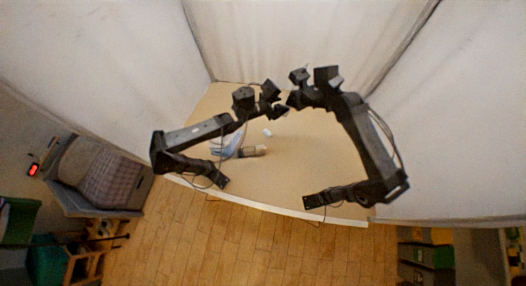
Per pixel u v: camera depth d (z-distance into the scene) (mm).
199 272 960
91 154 894
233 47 791
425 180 342
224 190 649
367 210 568
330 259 997
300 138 790
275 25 618
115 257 928
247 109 401
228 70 969
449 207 232
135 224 1140
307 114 882
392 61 550
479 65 165
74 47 206
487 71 145
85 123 298
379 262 919
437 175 300
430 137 350
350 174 668
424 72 379
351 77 762
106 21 265
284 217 1218
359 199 285
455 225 187
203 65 922
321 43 638
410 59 446
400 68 518
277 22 602
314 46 670
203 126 370
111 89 369
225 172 696
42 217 531
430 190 311
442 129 303
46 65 148
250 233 1152
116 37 321
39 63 130
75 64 225
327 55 697
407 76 473
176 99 739
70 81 223
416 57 408
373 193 237
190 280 916
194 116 900
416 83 425
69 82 221
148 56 479
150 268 931
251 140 790
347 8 451
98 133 350
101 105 341
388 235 1035
